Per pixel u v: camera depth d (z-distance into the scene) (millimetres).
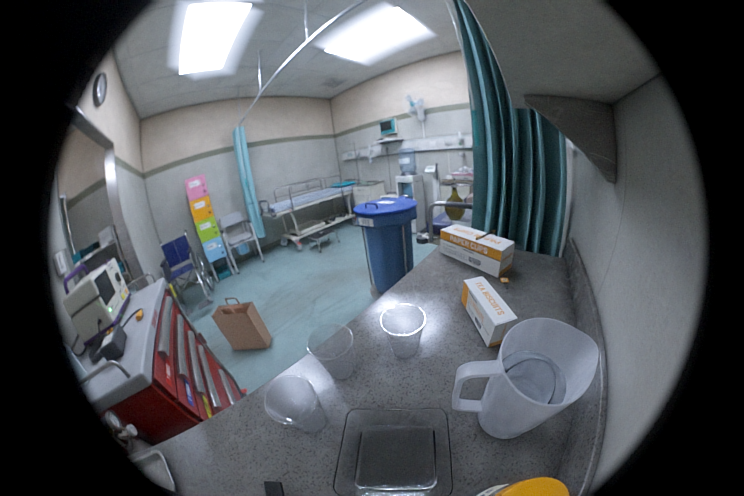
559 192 497
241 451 139
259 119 2782
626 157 126
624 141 121
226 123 2347
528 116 462
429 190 3232
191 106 1756
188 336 546
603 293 201
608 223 215
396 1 960
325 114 3810
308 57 1870
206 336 1367
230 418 190
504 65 154
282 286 2196
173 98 1284
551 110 219
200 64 1026
